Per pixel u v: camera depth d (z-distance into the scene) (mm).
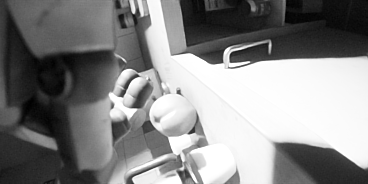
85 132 62
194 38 617
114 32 65
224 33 628
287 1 744
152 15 341
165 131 248
